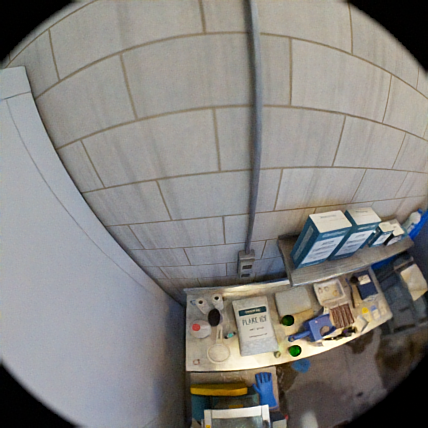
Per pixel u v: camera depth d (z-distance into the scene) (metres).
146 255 0.839
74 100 0.288
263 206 0.606
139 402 0.409
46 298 0.277
